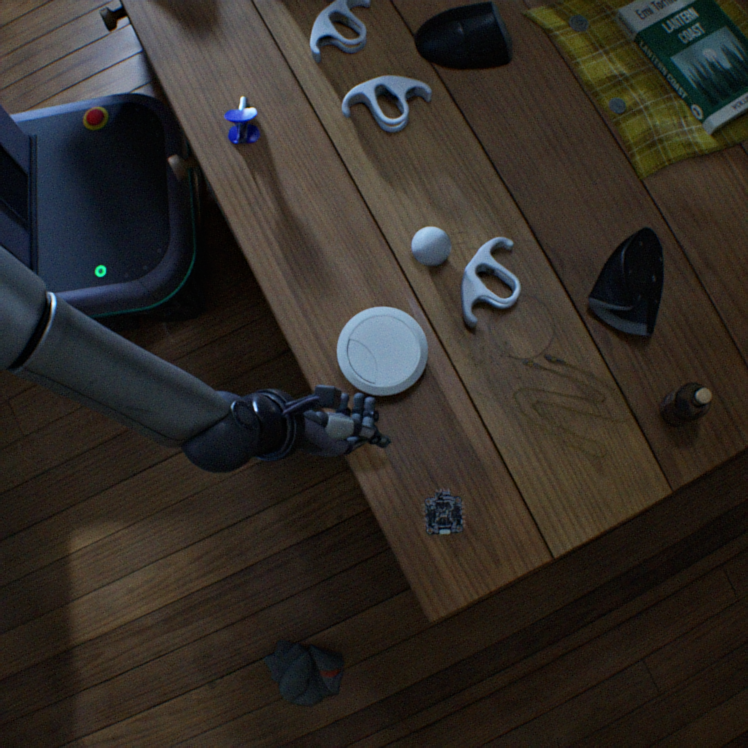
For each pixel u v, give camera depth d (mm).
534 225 1033
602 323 1009
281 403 836
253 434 780
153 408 722
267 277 1031
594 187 1040
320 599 1681
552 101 1063
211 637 1672
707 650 1634
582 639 1649
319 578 1688
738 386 990
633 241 960
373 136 1060
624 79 1064
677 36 1049
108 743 1636
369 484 983
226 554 1701
